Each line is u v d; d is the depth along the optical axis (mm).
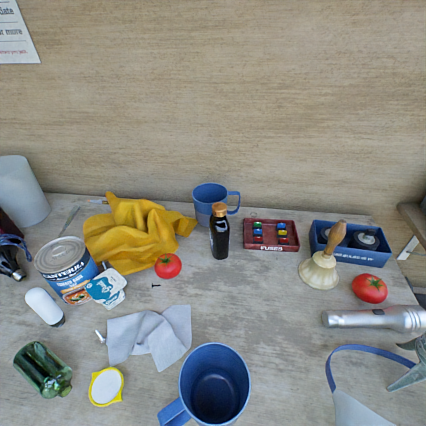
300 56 466
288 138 572
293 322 454
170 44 485
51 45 520
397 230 695
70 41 509
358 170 596
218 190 644
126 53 508
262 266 553
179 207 725
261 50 469
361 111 511
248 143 595
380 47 439
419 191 607
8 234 556
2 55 546
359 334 434
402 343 399
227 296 499
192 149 628
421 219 582
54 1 469
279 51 466
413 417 346
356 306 474
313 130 551
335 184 631
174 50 491
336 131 545
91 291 459
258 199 699
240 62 487
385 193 625
